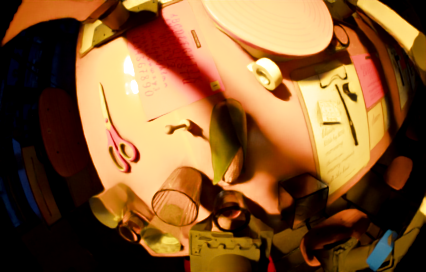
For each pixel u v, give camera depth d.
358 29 0.239
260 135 0.253
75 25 0.943
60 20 0.915
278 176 0.257
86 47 0.235
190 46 0.244
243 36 0.177
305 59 0.247
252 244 0.126
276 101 0.251
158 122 0.251
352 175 0.254
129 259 1.096
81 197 0.497
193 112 0.251
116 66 0.245
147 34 0.241
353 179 0.261
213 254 0.124
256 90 0.249
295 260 1.102
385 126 0.253
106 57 0.244
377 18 0.087
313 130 0.247
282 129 0.253
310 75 0.245
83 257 0.746
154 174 0.256
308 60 0.247
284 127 0.253
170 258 1.081
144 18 0.225
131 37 0.239
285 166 0.256
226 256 0.117
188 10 0.239
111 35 0.226
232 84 0.249
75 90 0.991
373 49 0.242
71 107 0.395
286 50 0.178
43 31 0.705
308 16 0.174
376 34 0.237
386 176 0.376
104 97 0.248
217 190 0.258
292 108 0.251
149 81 0.246
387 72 0.245
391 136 0.257
